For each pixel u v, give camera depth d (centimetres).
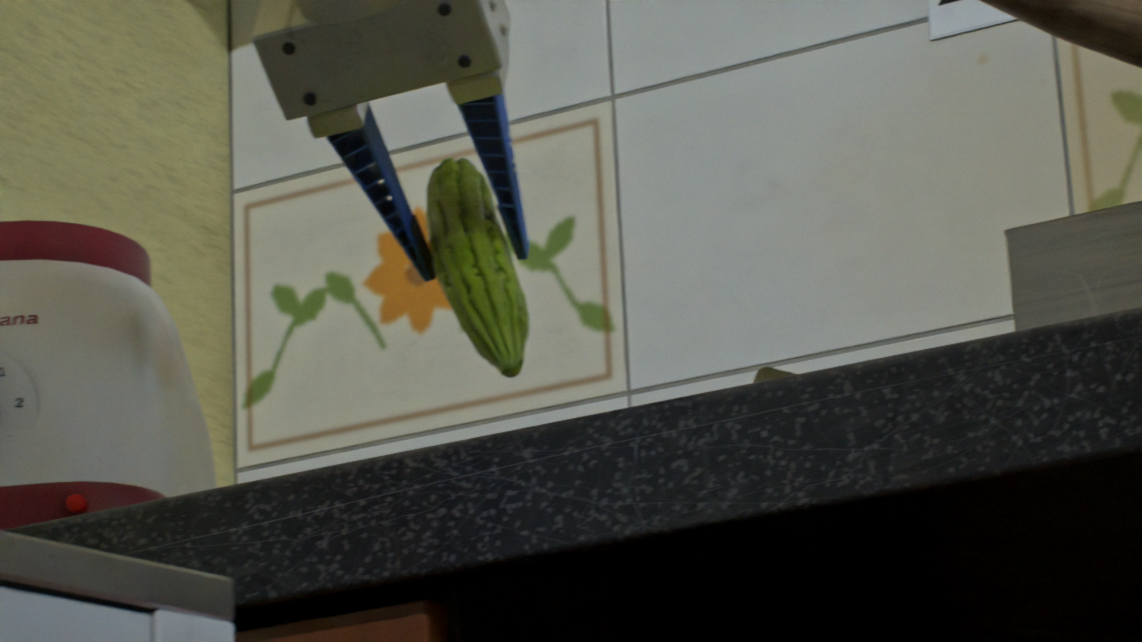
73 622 100.1
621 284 192.7
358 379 200.7
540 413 193.2
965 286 180.8
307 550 127.2
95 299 153.3
